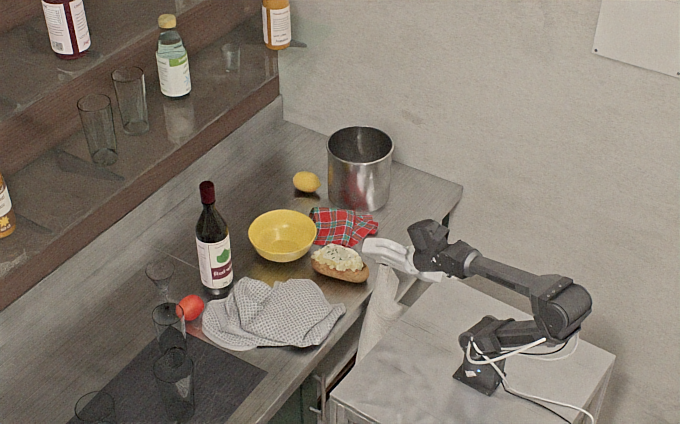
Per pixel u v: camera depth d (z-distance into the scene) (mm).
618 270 2406
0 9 1719
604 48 2068
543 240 2490
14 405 1927
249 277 2232
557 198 2384
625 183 2244
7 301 2020
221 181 2527
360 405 1936
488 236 2594
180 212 2423
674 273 2313
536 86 2229
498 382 1967
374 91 2526
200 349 2044
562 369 2016
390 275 2111
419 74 2406
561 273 2521
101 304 2158
